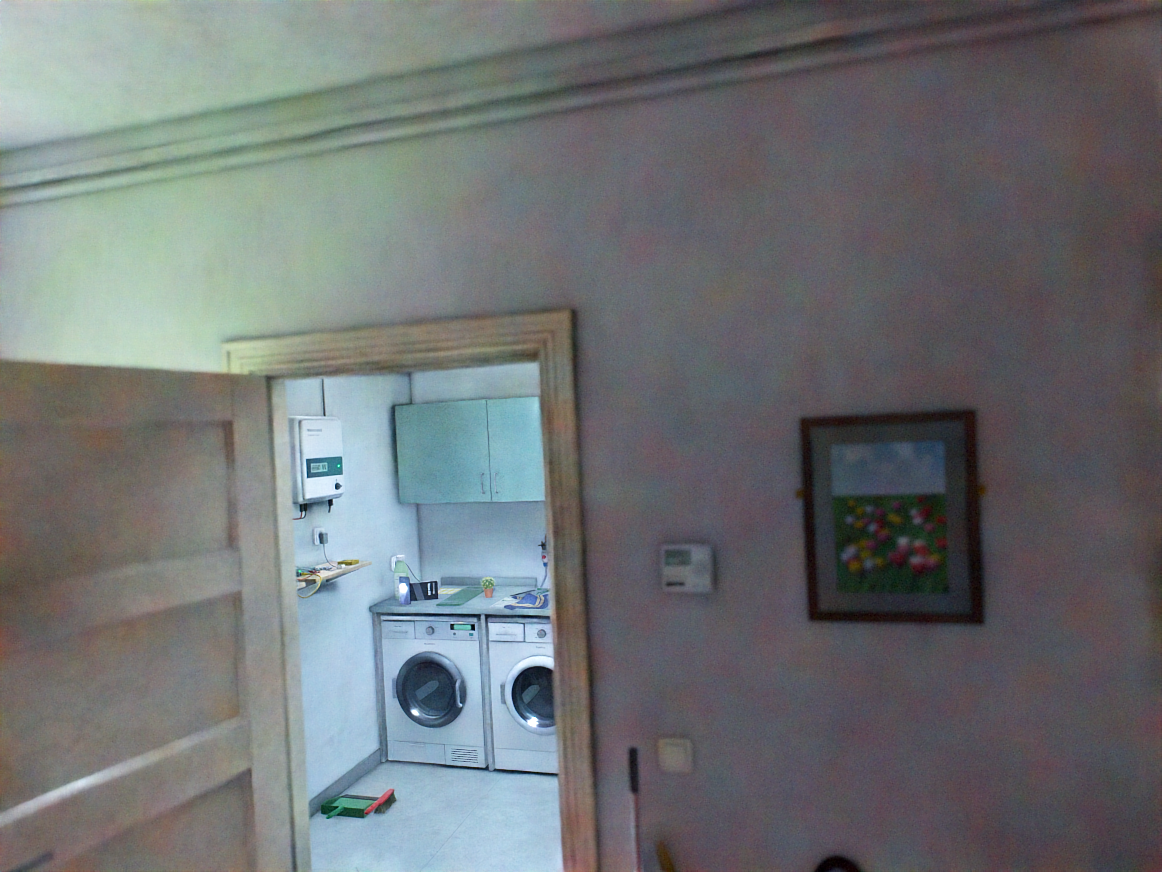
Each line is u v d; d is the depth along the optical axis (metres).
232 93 2.061
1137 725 1.584
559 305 1.900
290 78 1.993
